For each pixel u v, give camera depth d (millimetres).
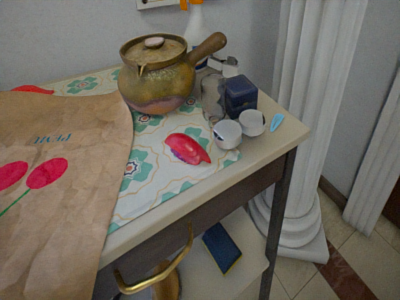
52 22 499
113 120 404
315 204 893
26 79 514
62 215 268
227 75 529
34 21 482
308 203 853
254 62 898
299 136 380
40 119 407
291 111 656
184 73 394
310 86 596
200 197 293
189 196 290
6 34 466
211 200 339
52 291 216
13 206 278
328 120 649
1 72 486
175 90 377
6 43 472
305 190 797
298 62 584
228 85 418
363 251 897
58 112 423
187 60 418
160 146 357
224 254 569
